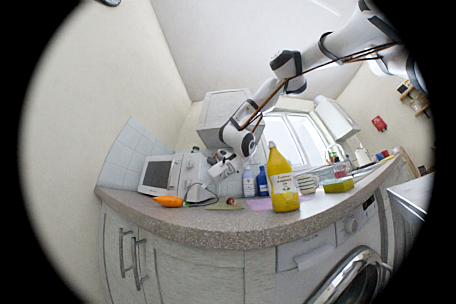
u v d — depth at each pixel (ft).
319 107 3.076
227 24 1.428
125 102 1.105
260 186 1.873
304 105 3.824
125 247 0.318
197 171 1.255
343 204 0.269
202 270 0.308
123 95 1.016
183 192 1.117
